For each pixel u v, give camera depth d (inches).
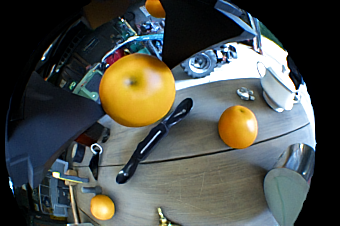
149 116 2.73
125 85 2.07
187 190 6.22
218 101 7.34
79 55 67.21
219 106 7.17
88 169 12.86
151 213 6.61
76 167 15.94
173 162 7.43
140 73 1.98
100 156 12.12
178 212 5.84
